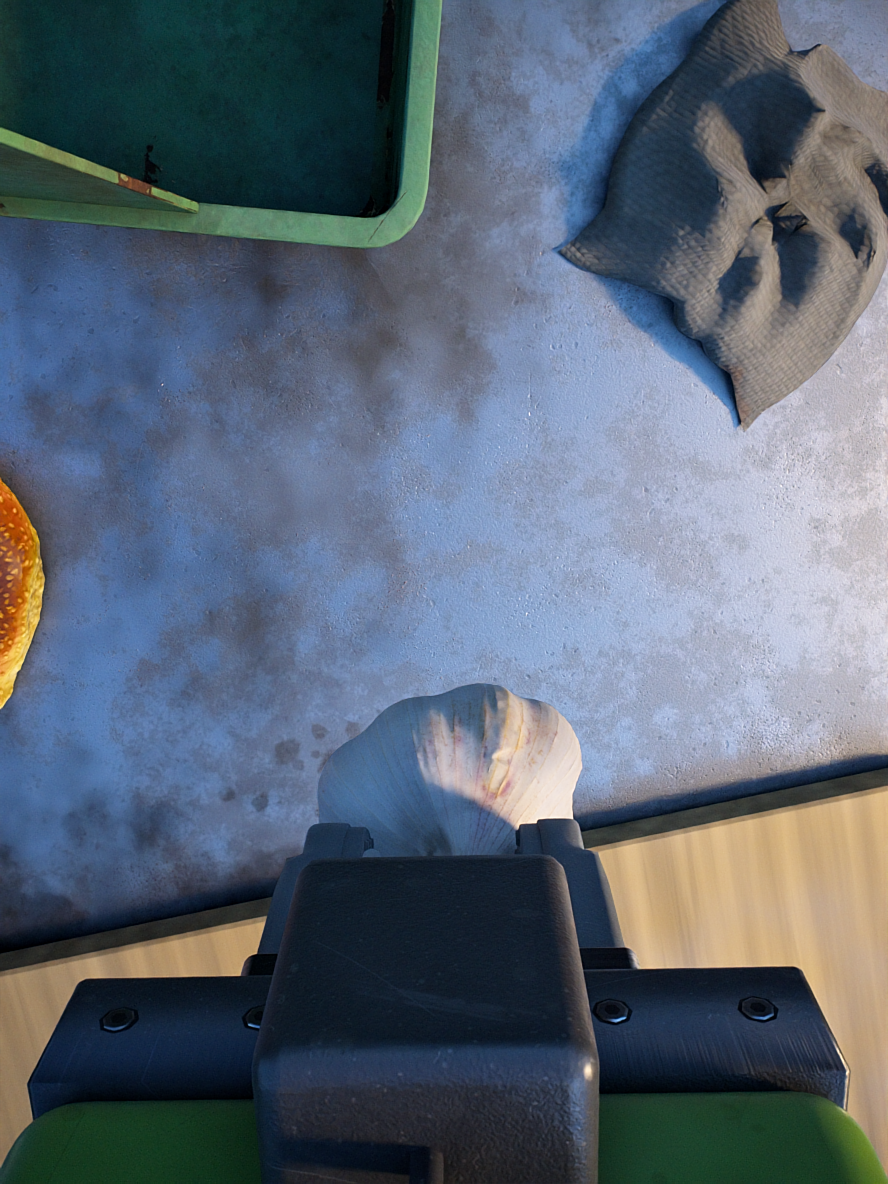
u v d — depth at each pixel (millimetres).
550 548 416
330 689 423
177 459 404
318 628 418
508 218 392
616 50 383
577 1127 99
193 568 412
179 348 396
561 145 388
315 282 394
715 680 429
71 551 409
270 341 397
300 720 425
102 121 377
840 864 424
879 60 387
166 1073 127
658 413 408
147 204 292
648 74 385
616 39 382
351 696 424
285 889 174
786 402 409
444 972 108
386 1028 101
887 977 434
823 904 427
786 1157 111
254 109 379
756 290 373
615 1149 113
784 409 410
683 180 370
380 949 112
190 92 377
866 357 407
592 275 397
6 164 242
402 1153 100
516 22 380
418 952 112
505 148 388
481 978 107
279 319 396
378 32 376
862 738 436
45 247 388
